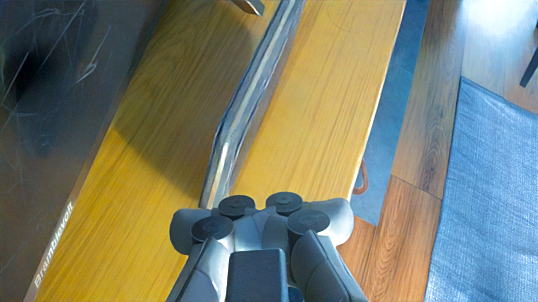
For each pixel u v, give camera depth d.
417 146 1.878
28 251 0.319
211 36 0.614
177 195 0.481
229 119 0.403
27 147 0.298
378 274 1.560
